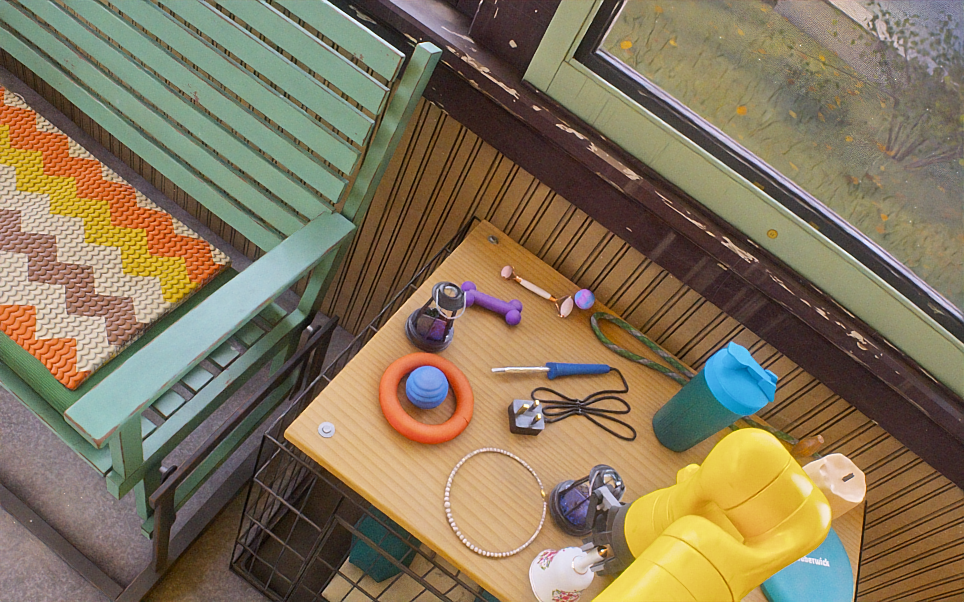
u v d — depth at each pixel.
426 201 1.350
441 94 1.161
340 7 1.153
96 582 1.161
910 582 1.332
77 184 1.141
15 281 0.979
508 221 1.280
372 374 0.937
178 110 1.138
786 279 1.024
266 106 1.072
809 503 0.480
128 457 0.897
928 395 1.008
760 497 0.482
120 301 1.042
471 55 1.056
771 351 1.174
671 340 1.263
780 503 0.479
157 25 1.083
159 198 1.767
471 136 1.205
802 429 1.240
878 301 1.001
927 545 1.254
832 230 0.984
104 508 1.273
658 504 0.603
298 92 1.041
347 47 0.982
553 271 1.215
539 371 1.041
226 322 0.911
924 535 1.244
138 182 1.771
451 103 1.162
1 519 1.184
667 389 1.148
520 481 0.928
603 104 1.027
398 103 1.019
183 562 1.276
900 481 1.199
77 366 0.941
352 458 0.852
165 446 1.007
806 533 0.470
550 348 1.099
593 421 1.038
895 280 0.980
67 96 1.219
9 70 1.812
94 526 1.245
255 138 1.105
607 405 1.073
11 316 0.945
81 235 1.081
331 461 0.839
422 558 1.376
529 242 1.286
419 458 0.888
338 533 1.422
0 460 1.240
